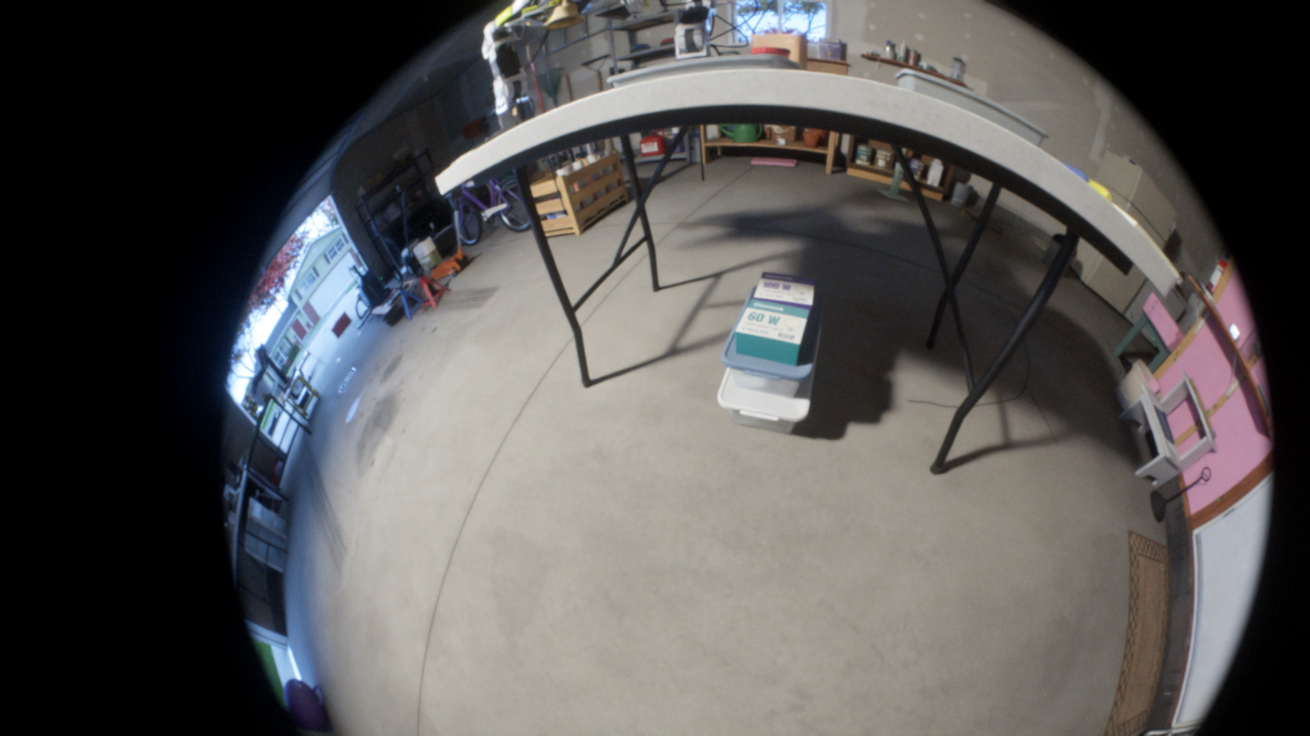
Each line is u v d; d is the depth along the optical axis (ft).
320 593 1.517
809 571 2.192
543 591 2.091
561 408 2.845
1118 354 3.543
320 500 2.258
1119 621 1.616
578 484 2.493
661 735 1.653
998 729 1.464
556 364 3.119
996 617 1.930
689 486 2.485
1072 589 1.921
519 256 4.663
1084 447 2.623
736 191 5.429
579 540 2.285
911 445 2.631
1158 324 2.034
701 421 2.745
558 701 1.706
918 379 2.968
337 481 2.456
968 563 2.154
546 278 4.045
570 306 2.151
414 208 6.063
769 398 2.366
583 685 1.788
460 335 3.609
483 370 3.177
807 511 2.389
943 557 2.191
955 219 5.525
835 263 3.923
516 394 2.958
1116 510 2.222
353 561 1.935
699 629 2.018
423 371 3.330
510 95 0.888
